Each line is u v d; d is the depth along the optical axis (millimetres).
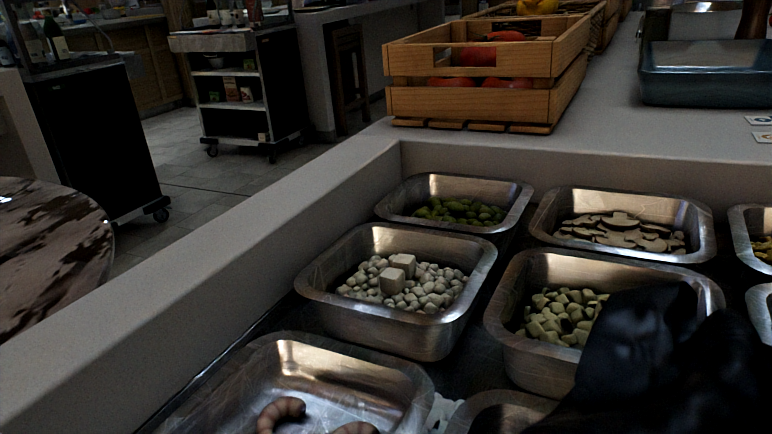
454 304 443
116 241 2621
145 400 391
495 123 728
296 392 408
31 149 1947
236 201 2975
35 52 2255
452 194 721
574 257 497
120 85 2426
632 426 257
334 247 553
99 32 4518
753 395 266
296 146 3859
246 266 475
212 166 3587
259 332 504
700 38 1070
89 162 2337
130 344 373
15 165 2006
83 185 2325
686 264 492
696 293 424
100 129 2364
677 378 340
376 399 384
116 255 2481
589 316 450
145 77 4974
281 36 3387
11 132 1921
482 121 743
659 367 355
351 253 574
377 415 379
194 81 3572
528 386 420
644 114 750
